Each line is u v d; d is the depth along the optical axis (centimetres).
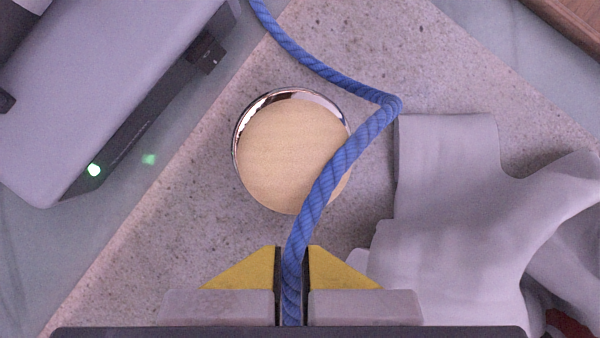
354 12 24.4
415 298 11.9
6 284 25.1
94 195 24.9
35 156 18.7
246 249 25.2
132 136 22.0
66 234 25.0
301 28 24.3
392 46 24.6
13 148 18.7
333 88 24.7
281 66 24.5
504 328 10.3
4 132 18.6
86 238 25.1
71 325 25.1
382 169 25.1
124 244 24.9
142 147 24.8
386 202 25.3
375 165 25.1
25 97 18.5
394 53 24.6
